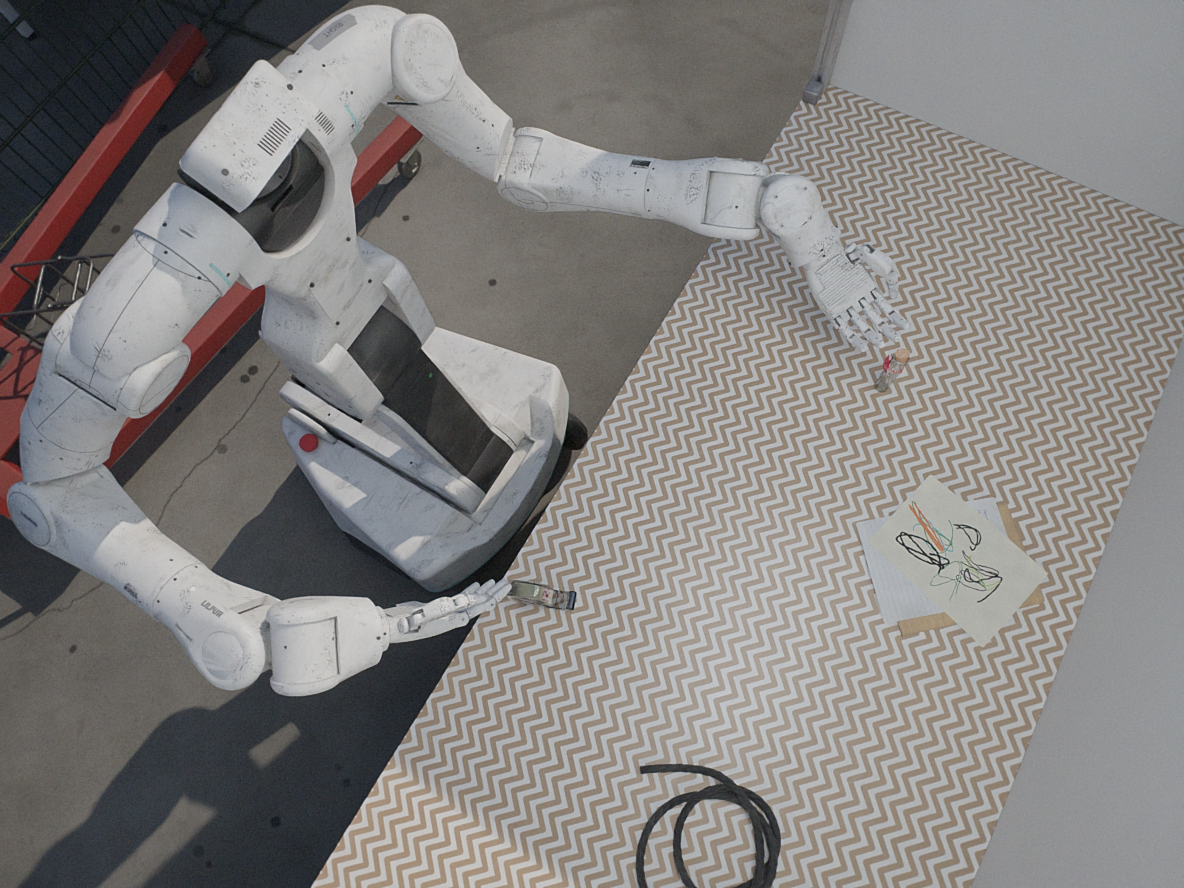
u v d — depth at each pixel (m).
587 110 2.371
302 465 1.690
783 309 1.229
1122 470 1.108
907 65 1.260
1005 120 1.249
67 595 1.945
